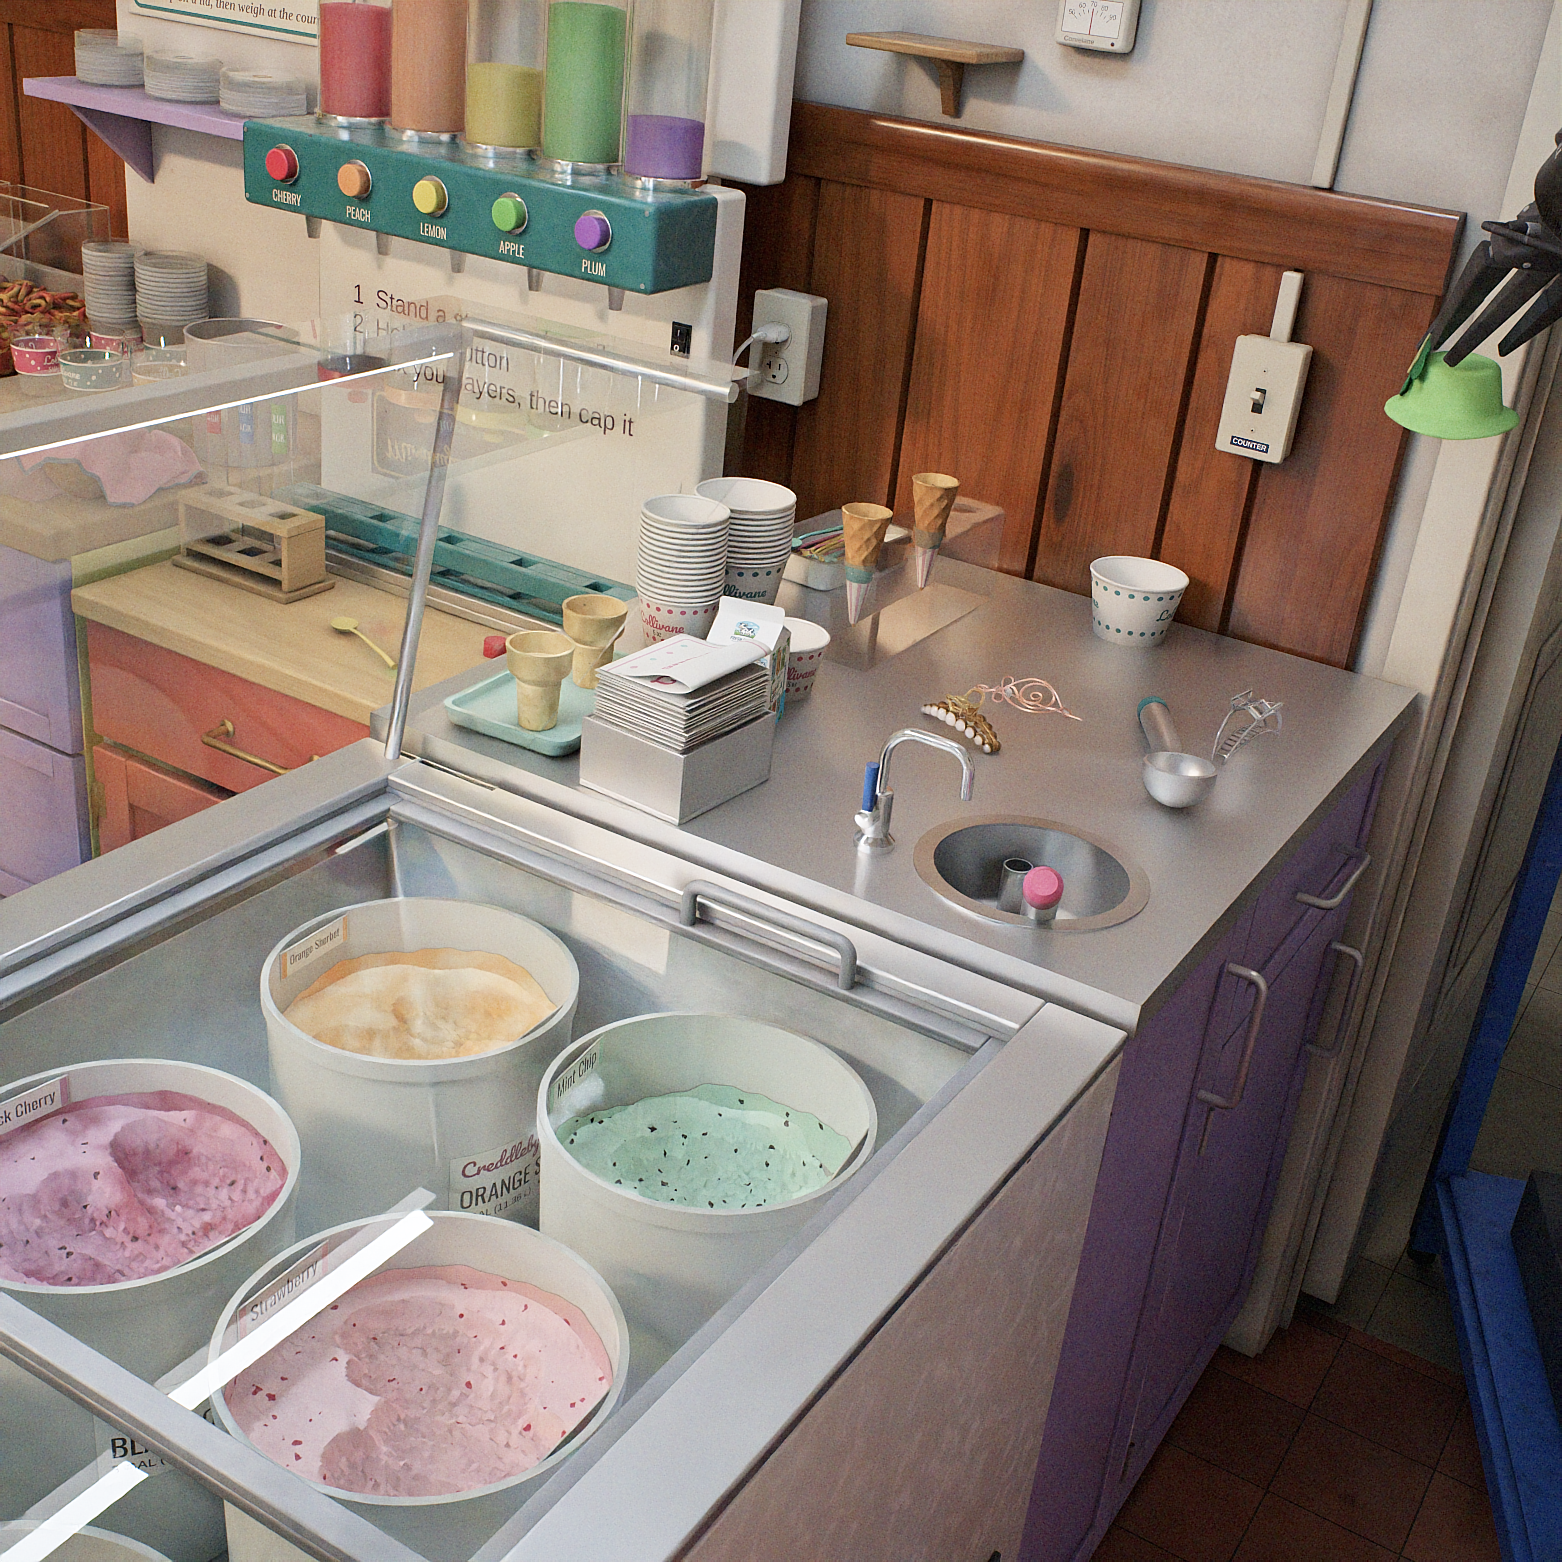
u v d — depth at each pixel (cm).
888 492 218.9
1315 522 193.6
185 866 141.6
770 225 215.5
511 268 209.6
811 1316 104.2
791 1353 101.5
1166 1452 217.6
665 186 190.9
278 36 236.7
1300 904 181.8
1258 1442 220.4
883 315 211.6
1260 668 194.3
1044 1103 124.6
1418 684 194.1
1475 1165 274.1
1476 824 214.1
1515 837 253.4
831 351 216.6
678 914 145.3
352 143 201.3
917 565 194.8
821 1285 106.6
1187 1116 165.7
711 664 149.7
